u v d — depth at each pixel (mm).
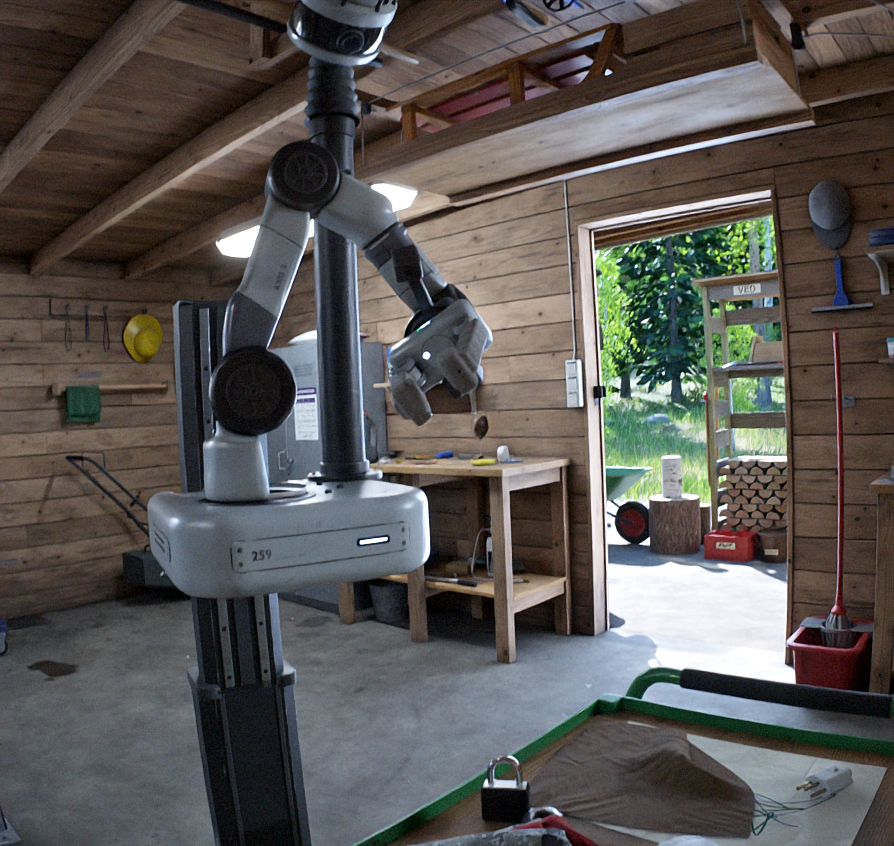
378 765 2307
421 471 3489
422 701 2848
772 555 4735
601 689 2866
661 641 3392
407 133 2244
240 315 689
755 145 2908
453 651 3444
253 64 1453
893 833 505
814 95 2456
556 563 3616
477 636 3657
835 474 2780
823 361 2792
